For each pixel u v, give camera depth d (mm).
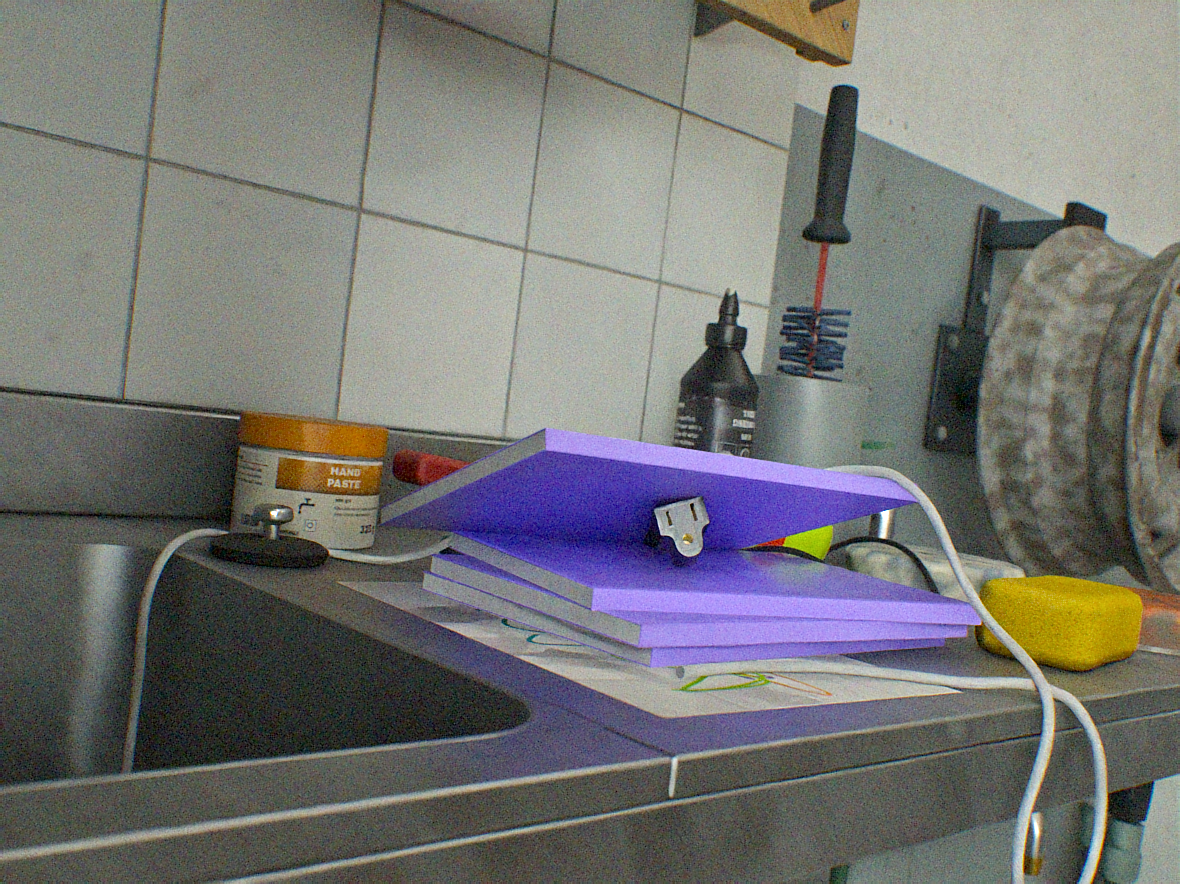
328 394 846
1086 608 611
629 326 1033
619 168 1006
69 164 714
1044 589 628
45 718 624
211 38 764
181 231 763
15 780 615
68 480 723
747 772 391
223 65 771
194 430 773
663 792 365
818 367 1022
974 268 1388
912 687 522
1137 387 1065
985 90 1376
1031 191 1468
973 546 1464
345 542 722
